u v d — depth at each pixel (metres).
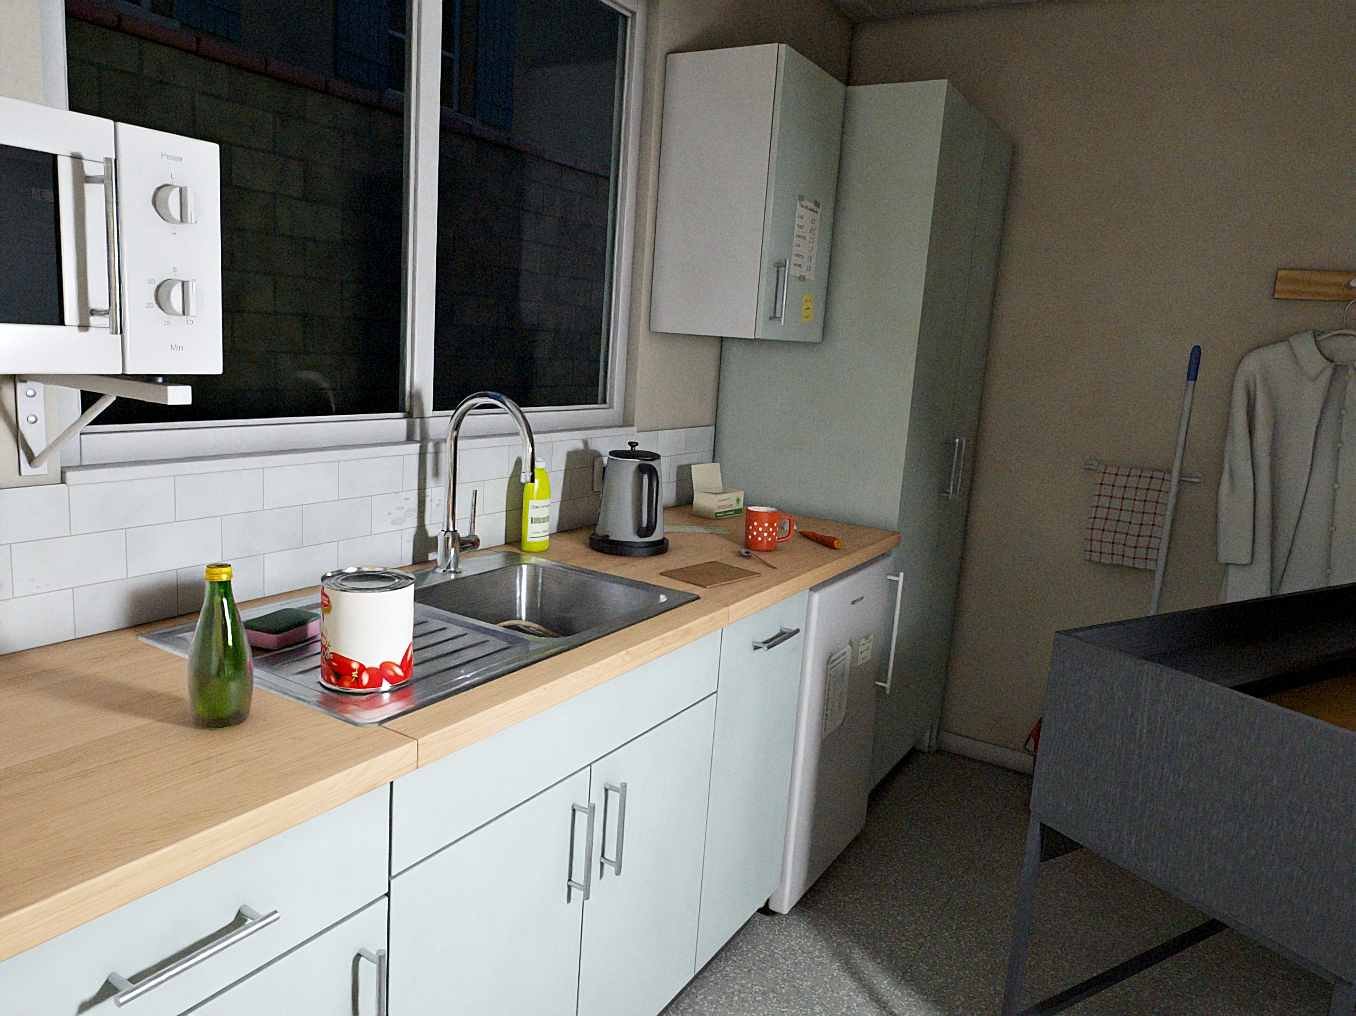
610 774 1.521
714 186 2.331
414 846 1.157
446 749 1.149
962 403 2.986
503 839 1.307
